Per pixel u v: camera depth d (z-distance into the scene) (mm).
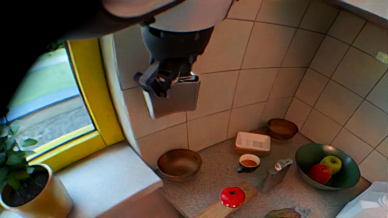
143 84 160
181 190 505
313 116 754
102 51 188
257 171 646
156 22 89
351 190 775
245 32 322
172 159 500
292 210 620
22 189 170
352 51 502
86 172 324
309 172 661
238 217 538
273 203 607
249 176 623
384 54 467
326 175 648
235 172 609
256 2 257
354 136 732
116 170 365
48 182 197
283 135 699
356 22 423
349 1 207
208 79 383
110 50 174
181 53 145
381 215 498
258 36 356
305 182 703
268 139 683
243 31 316
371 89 573
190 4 81
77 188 300
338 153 752
